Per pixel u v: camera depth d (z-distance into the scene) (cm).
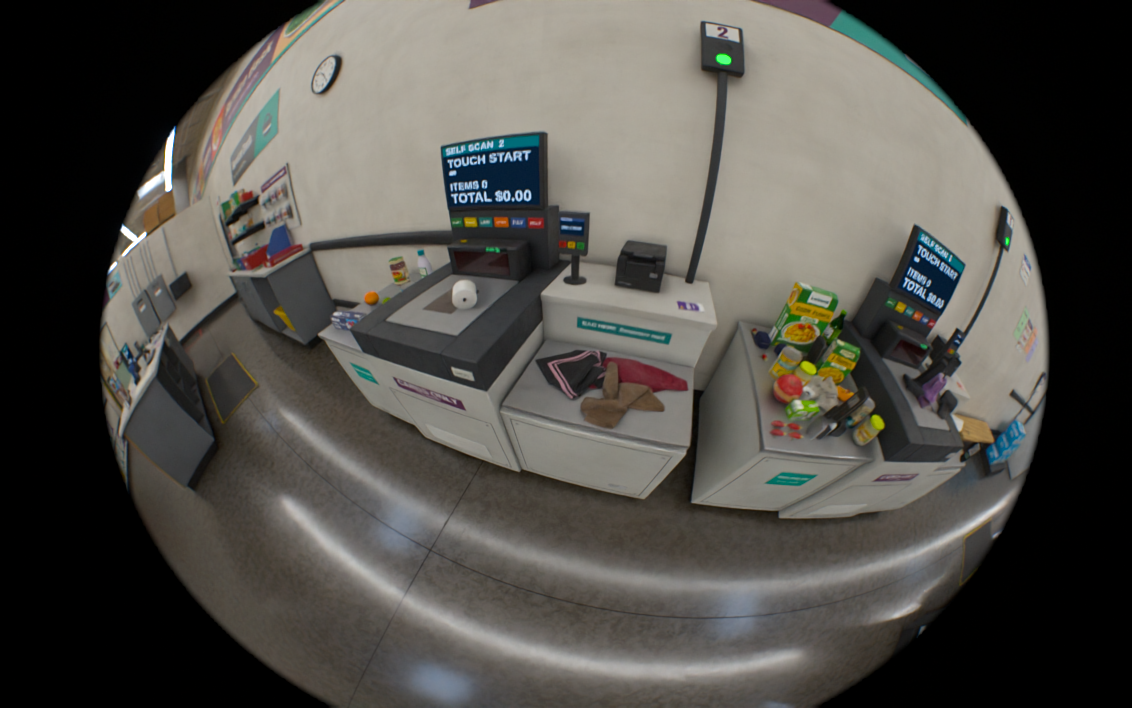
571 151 80.3
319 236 144.2
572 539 95.0
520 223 90.8
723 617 58.4
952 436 31.4
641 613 66.2
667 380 83.4
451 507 103.0
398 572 72.6
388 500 100.4
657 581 77.9
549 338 101.0
